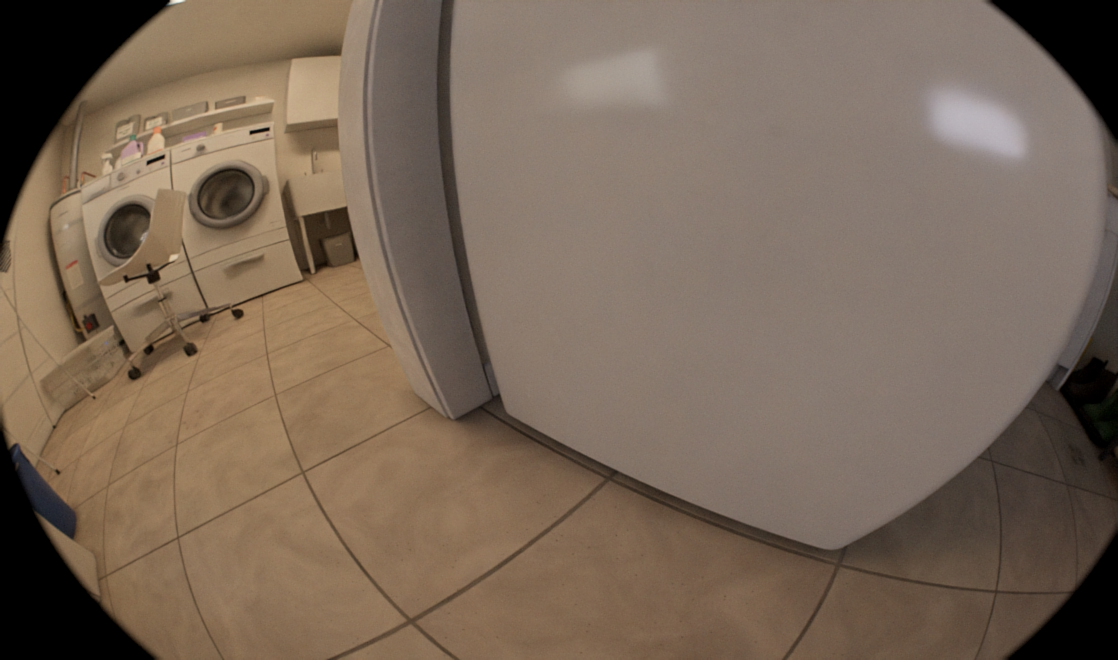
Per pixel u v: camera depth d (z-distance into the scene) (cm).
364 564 24.1
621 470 35.9
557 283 26.4
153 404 42.3
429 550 27.9
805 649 11.4
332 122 155.8
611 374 28.1
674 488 31.4
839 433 16.9
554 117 17.8
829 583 19.2
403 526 30.8
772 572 23.1
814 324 15.4
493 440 46.9
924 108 5.4
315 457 39.9
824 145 10.2
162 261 60.0
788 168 12.0
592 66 13.8
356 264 193.3
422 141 29.3
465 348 48.0
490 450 44.9
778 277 15.6
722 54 9.5
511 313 32.6
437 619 18.8
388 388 59.4
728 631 16.8
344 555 24.6
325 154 177.6
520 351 35.3
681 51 10.5
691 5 7.6
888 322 12.5
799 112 9.8
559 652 16.1
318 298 123.3
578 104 16.2
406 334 41.9
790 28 6.2
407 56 20.3
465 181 26.7
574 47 13.2
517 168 22.3
